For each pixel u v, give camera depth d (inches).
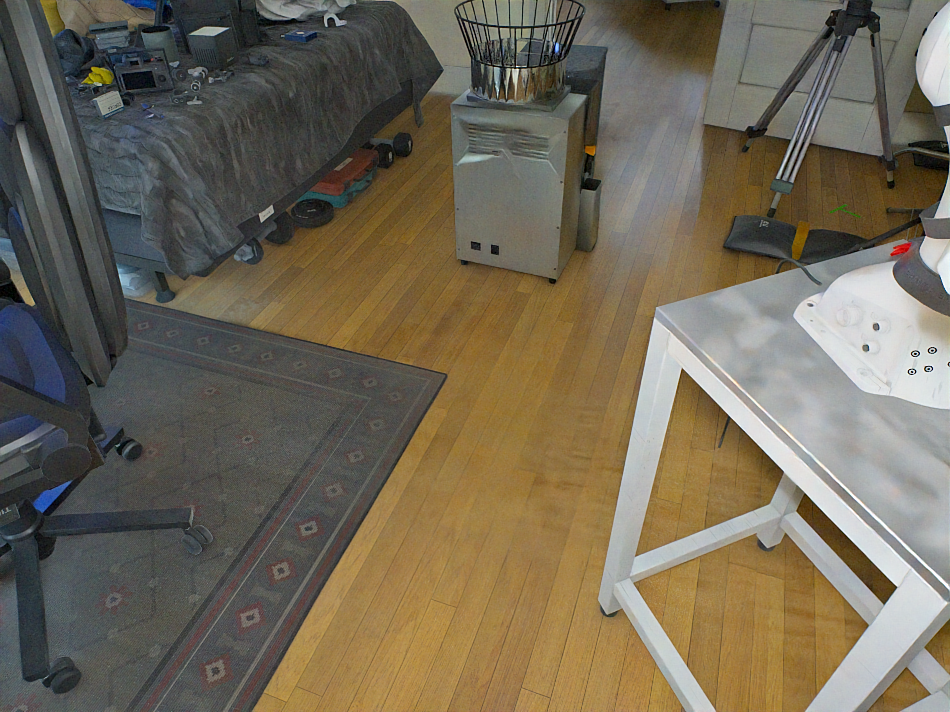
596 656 50.43
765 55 115.86
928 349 27.31
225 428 68.93
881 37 105.56
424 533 59.02
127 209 72.93
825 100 93.80
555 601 53.89
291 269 92.00
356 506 61.14
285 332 81.28
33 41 32.27
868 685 26.83
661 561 50.42
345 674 49.74
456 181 83.92
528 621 52.64
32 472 39.93
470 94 77.50
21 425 41.05
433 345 78.89
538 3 125.54
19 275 92.05
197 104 73.88
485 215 85.38
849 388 29.36
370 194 108.60
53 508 55.76
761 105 120.30
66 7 91.18
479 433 68.03
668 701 47.90
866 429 27.50
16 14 31.83
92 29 88.26
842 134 116.19
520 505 61.14
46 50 32.81
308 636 52.02
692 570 55.79
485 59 80.75
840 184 108.38
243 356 77.69
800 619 52.38
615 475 63.59
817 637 51.26
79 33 91.08
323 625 52.69
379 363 76.31
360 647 51.28
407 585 55.20
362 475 63.90
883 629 25.29
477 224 86.72
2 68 33.85
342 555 57.42
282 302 86.06
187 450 66.71
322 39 91.88
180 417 70.25
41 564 57.10
